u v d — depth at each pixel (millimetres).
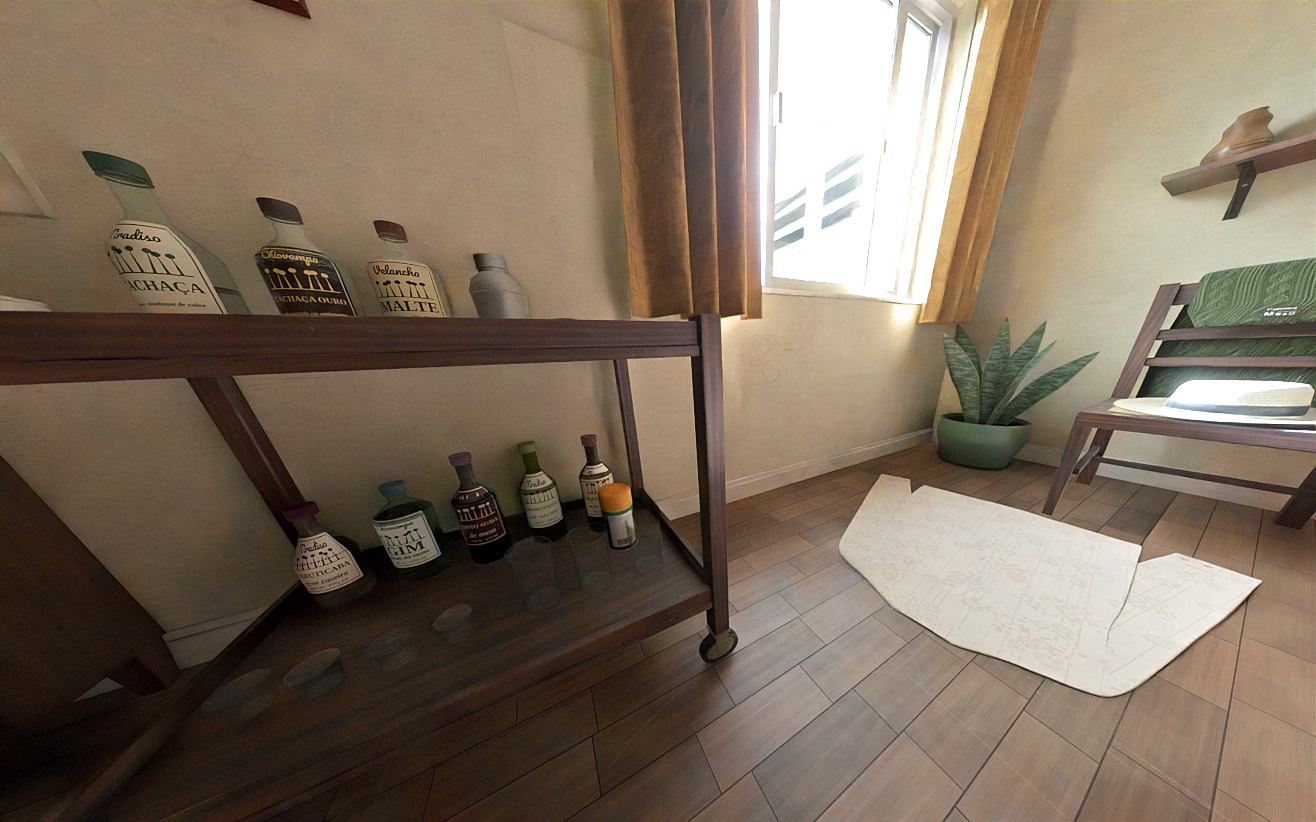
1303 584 645
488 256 475
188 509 516
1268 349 815
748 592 682
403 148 516
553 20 557
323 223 498
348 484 603
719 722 444
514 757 414
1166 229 977
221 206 449
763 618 614
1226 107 861
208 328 185
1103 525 876
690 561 565
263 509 558
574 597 494
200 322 183
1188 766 380
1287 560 715
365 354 218
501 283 480
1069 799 357
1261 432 636
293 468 561
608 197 674
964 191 1056
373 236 528
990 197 1123
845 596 661
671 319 819
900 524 912
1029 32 969
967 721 434
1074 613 593
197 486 513
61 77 373
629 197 637
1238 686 464
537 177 608
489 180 576
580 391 761
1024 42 980
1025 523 893
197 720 340
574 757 412
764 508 1045
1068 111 1092
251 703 355
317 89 460
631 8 559
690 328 332
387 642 427
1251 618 573
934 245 1204
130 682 498
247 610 582
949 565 734
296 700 357
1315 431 598
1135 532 839
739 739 424
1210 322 826
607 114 632
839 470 1346
